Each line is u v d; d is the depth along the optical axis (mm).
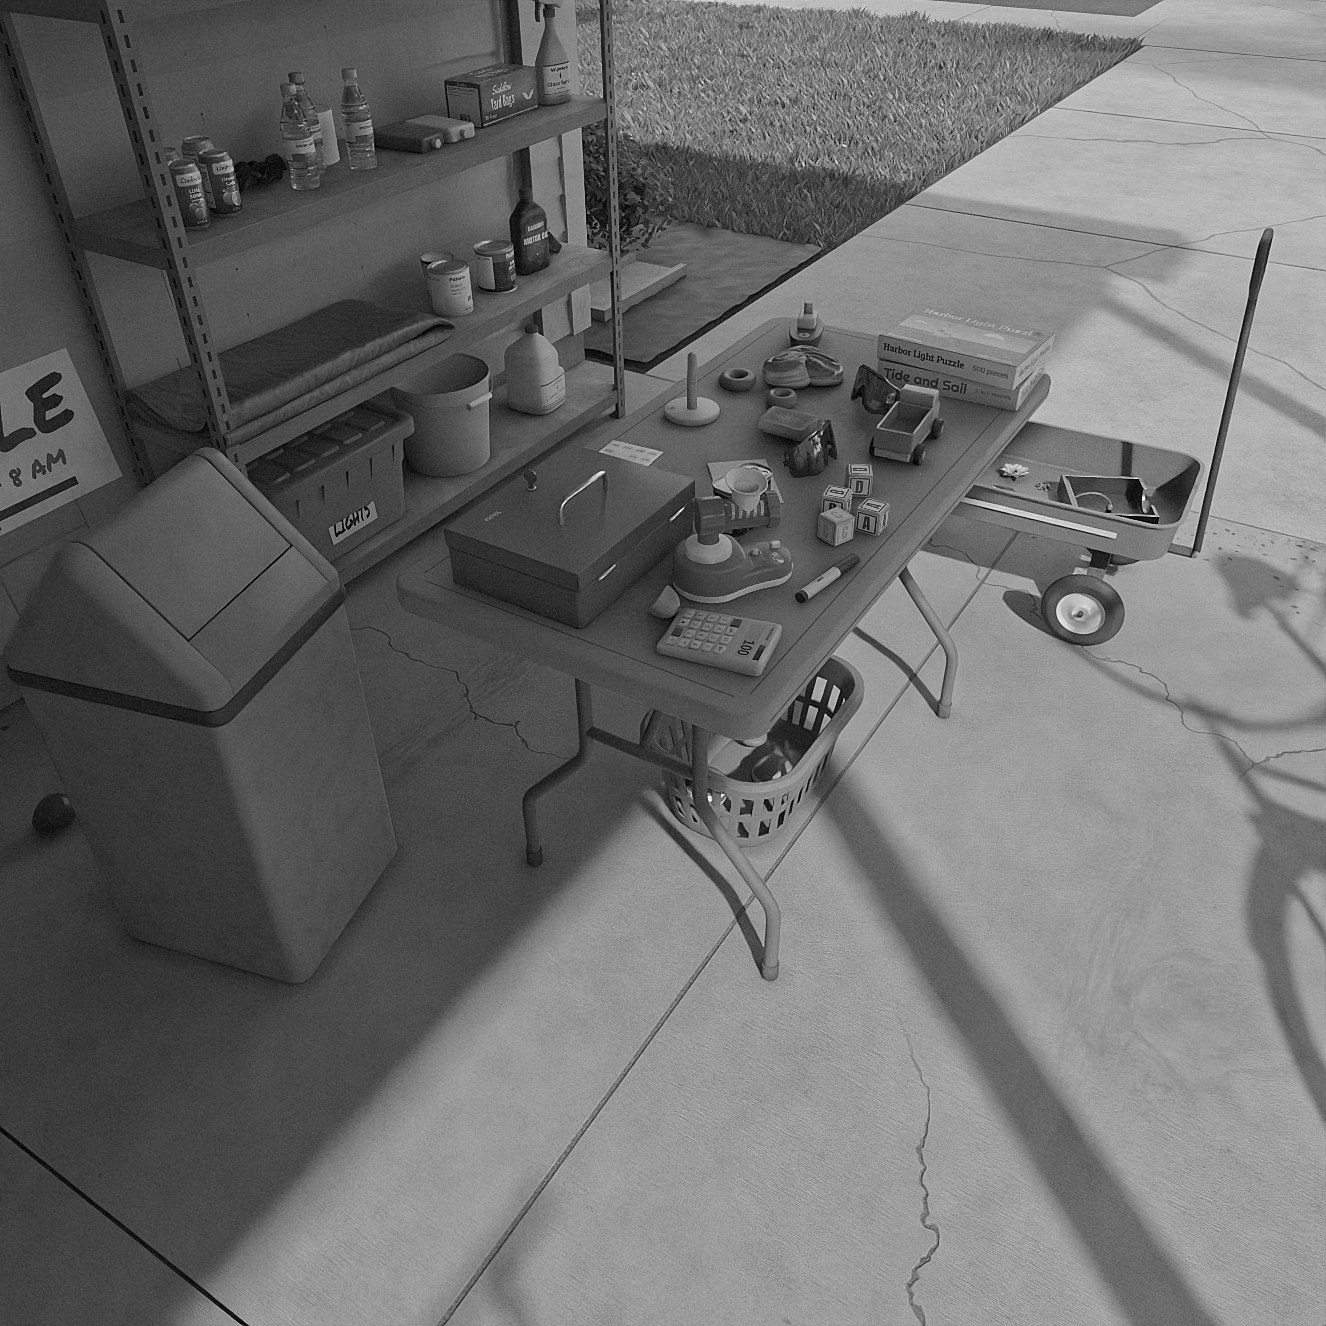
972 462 1950
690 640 1533
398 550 3136
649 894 2168
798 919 2118
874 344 2354
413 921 2121
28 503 2451
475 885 2189
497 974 2026
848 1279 1612
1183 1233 1659
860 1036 1922
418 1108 1824
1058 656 2739
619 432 2049
